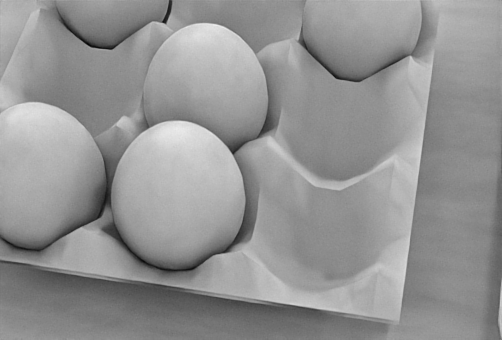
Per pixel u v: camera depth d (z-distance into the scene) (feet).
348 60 1.409
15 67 1.442
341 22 1.381
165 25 1.477
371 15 1.369
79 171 1.239
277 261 1.315
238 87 1.303
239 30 1.559
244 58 1.311
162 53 1.316
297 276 1.319
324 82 1.429
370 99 1.423
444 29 1.592
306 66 1.415
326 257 1.343
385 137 1.404
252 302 1.320
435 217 1.393
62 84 1.470
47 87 1.460
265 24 1.542
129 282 1.246
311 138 1.432
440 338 1.289
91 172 1.257
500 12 1.612
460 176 1.432
